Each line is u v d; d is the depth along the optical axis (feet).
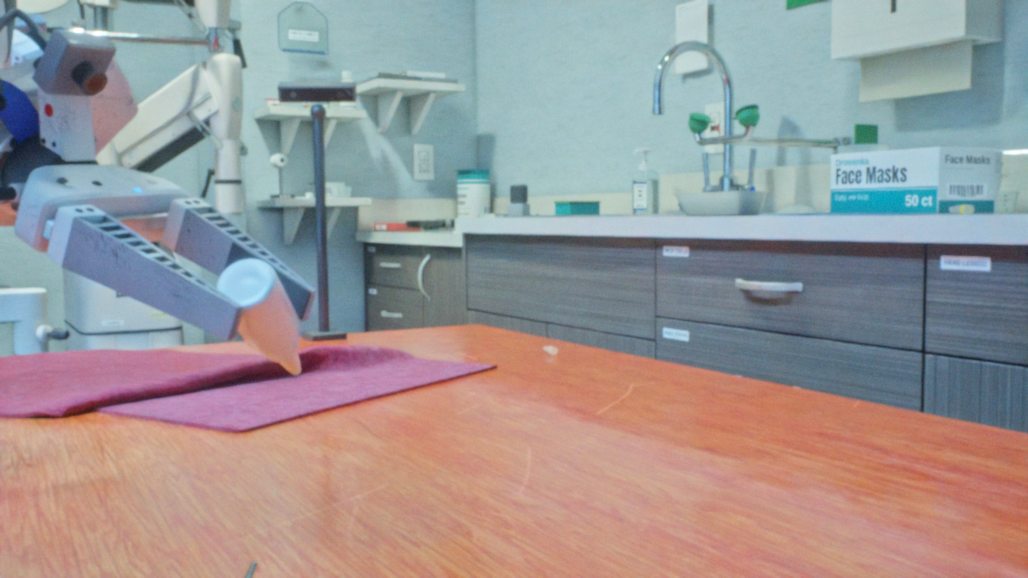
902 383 3.846
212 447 2.829
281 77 9.642
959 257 3.601
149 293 1.703
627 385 3.764
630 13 8.287
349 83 5.207
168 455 2.740
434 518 2.141
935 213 4.102
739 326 4.626
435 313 8.622
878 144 6.162
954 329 3.635
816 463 2.568
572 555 1.899
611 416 3.193
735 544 1.950
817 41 6.547
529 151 9.819
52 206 1.738
